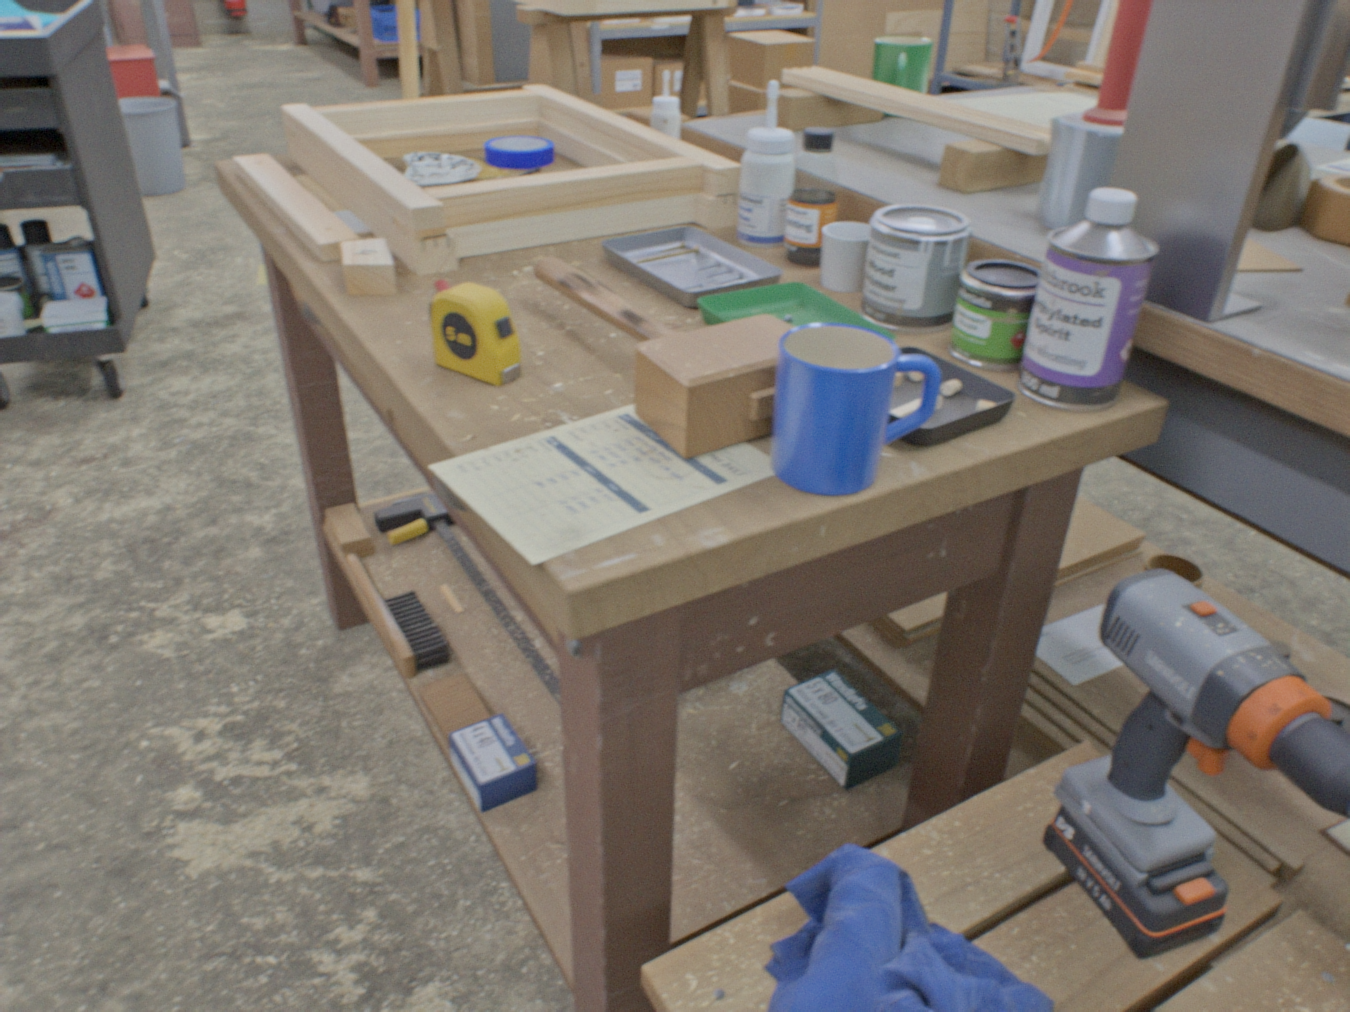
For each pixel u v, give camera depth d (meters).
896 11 5.725
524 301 1.026
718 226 1.245
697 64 3.712
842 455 0.702
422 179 1.380
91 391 2.588
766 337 0.795
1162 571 0.735
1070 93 1.656
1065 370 0.826
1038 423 0.822
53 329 2.412
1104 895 0.777
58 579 1.922
